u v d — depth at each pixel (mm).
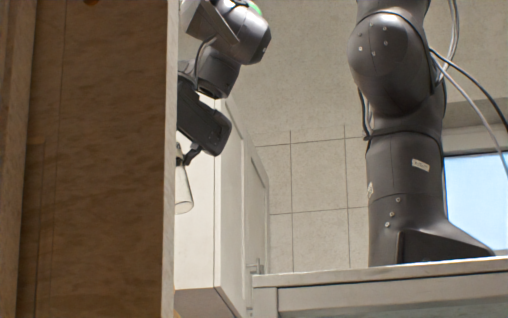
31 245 990
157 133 989
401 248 1528
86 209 977
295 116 4181
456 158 4216
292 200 4056
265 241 3922
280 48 4296
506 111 4127
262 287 1426
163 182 971
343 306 1396
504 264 1371
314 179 4066
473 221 4114
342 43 4246
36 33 1056
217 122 2287
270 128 4186
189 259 3160
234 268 3366
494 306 1505
